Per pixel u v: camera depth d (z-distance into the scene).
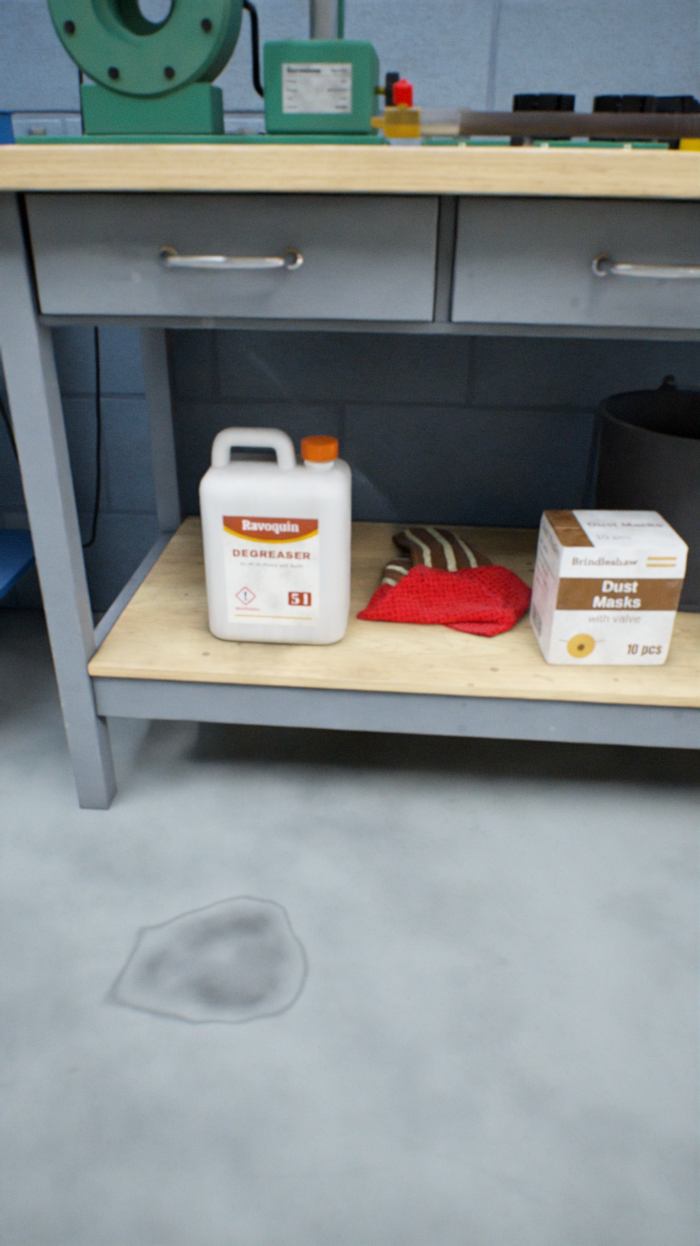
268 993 0.980
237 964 1.015
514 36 1.263
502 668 1.138
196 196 0.858
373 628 1.232
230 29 0.938
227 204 0.859
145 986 0.987
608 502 1.292
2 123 1.283
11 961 1.015
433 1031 0.939
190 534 1.530
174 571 1.394
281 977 1.000
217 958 1.023
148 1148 0.823
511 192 0.783
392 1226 0.763
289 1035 0.933
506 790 1.300
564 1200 0.783
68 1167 0.805
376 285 0.883
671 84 1.274
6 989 0.980
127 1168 0.806
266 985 0.990
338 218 0.856
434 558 1.359
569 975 1.004
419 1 1.253
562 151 0.764
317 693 1.137
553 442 1.543
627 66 1.268
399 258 0.869
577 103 1.296
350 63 0.919
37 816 1.239
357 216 0.854
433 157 0.775
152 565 1.452
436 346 1.483
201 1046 0.920
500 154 0.769
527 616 1.268
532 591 1.320
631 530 1.117
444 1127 0.844
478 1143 0.830
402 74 1.298
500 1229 0.761
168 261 0.854
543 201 0.833
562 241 0.849
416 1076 0.892
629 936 1.055
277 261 0.846
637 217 0.833
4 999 0.968
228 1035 0.932
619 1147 0.826
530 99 1.041
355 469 1.598
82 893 1.111
